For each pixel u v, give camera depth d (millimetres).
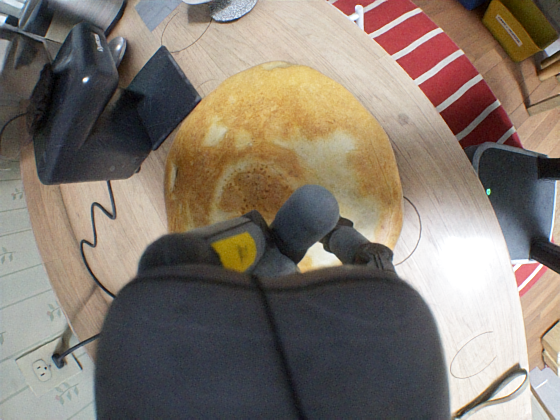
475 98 823
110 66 131
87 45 115
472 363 187
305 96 172
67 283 297
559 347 541
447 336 197
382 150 168
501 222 662
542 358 726
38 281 261
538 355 744
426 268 200
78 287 315
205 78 240
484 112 818
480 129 842
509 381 161
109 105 206
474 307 185
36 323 215
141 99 251
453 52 814
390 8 868
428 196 193
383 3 872
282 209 98
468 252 185
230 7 203
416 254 202
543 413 434
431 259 198
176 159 208
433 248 196
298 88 172
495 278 176
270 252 96
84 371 245
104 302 349
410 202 199
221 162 195
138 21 264
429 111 182
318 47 203
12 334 160
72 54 110
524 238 624
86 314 299
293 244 97
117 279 327
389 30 900
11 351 142
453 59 823
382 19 897
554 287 718
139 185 284
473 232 182
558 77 542
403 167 197
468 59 792
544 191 564
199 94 244
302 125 178
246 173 189
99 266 342
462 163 179
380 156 169
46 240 293
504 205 651
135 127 232
